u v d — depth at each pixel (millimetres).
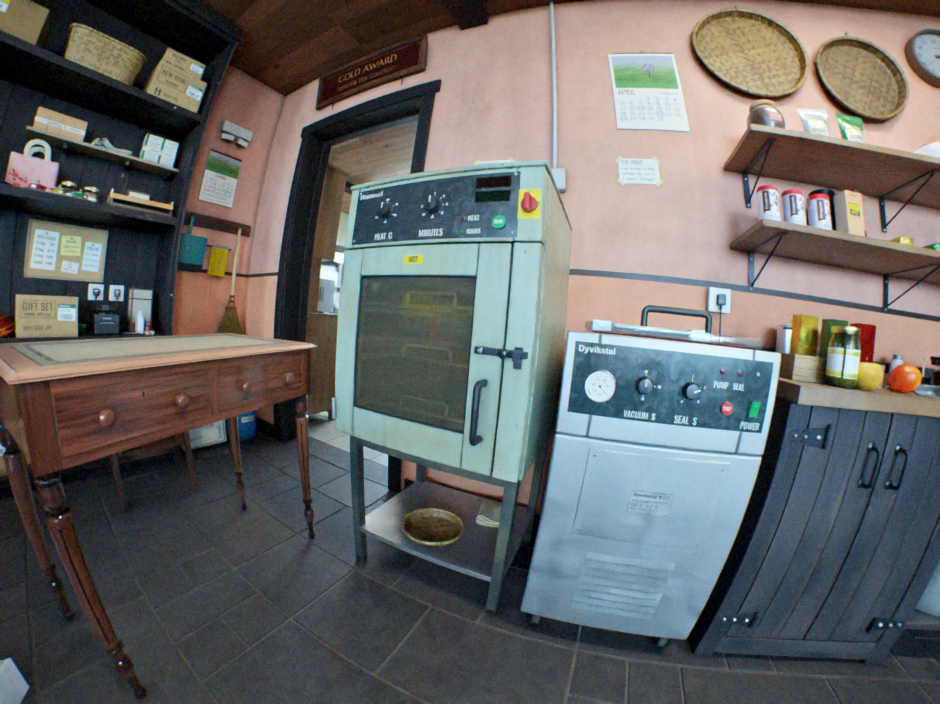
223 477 1285
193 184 1479
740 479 516
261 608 642
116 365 365
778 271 859
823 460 447
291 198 1782
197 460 1362
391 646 626
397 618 733
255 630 562
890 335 649
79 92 666
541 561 693
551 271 782
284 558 884
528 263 677
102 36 604
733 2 763
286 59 1494
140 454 1050
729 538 517
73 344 431
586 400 653
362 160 3071
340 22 1254
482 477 795
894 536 341
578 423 660
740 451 519
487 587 906
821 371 508
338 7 1138
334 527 1136
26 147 563
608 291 1130
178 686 336
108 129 905
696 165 960
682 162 982
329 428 2264
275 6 1045
